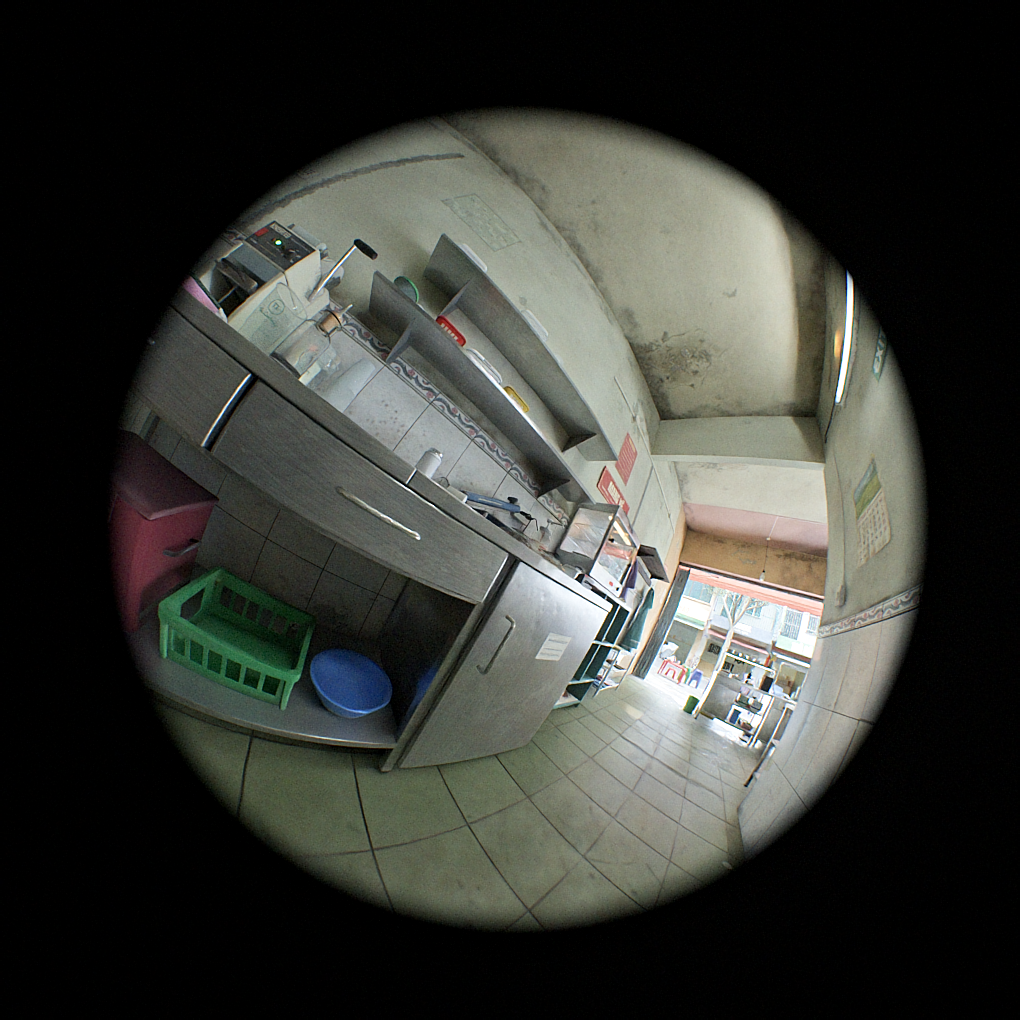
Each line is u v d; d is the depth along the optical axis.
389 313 0.573
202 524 0.283
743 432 1.512
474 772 0.548
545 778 0.625
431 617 0.670
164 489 0.158
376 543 0.339
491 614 0.512
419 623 0.701
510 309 0.715
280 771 0.192
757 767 0.592
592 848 0.294
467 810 0.374
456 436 0.931
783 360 0.882
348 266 0.462
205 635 0.177
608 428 1.621
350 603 0.749
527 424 0.898
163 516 0.143
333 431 0.268
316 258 0.259
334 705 0.356
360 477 0.308
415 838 0.225
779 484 1.784
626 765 0.828
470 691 0.509
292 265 0.222
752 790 0.392
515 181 0.662
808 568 2.009
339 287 0.479
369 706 0.474
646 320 1.411
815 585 1.822
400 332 0.659
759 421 1.410
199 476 0.335
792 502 1.788
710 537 3.629
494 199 0.665
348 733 0.348
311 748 0.312
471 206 0.619
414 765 0.421
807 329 0.566
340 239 0.386
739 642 7.853
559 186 0.640
